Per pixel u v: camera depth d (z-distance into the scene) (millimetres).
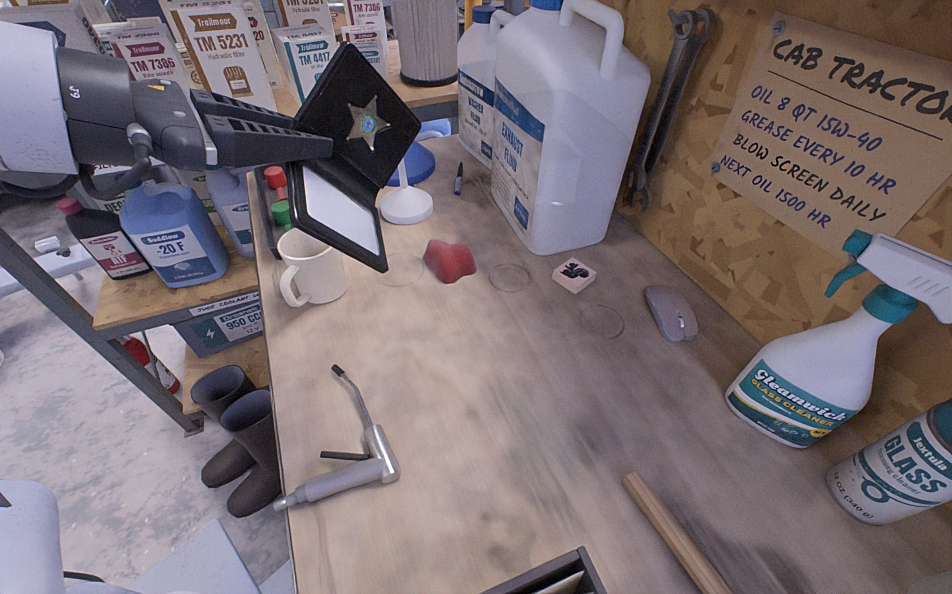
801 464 499
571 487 475
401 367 577
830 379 432
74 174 270
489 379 567
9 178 773
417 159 882
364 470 459
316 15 1036
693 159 636
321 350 593
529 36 586
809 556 434
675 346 613
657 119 611
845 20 422
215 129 255
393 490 468
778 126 508
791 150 502
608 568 422
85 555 1189
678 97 598
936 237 407
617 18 497
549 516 453
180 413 1356
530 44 579
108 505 1279
